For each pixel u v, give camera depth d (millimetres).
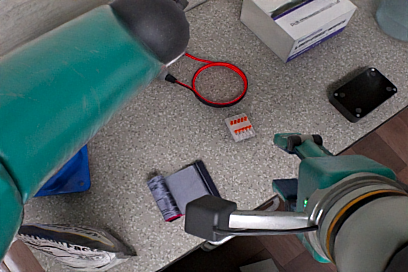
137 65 253
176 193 564
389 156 1526
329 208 240
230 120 591
